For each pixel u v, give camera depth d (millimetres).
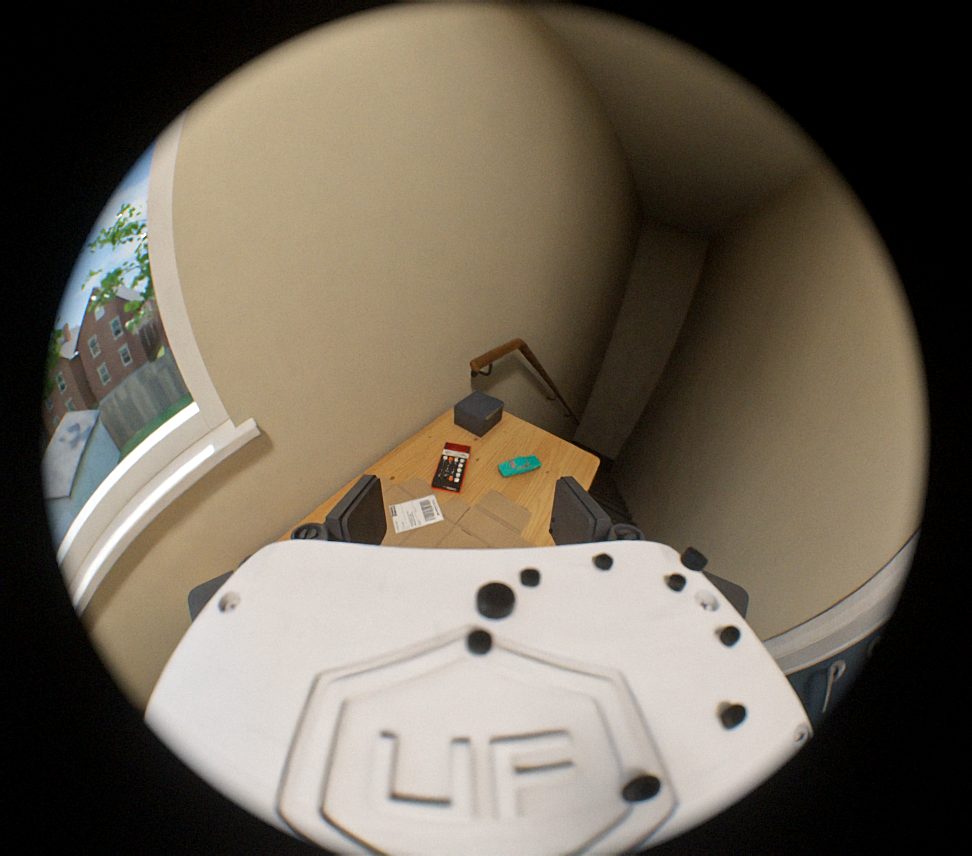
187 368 231
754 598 412
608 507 2426
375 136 228
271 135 104
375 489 103
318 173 216
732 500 824
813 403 420
